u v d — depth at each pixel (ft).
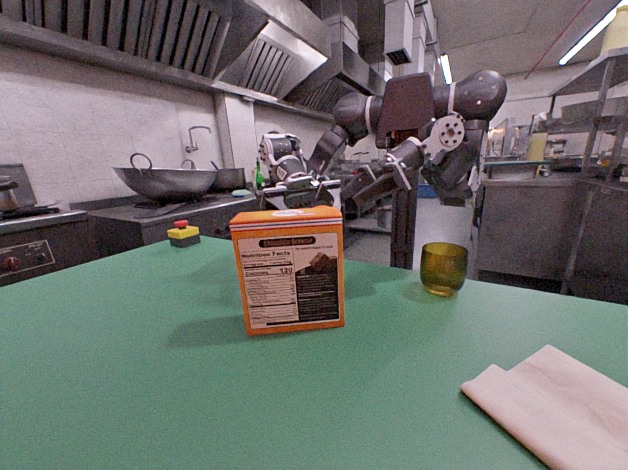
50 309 1.568
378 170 1.559
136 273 2.051
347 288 1.648
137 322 1.391
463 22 15.394
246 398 0.908
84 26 4.688
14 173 4.465
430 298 1.486
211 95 7.886
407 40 10.160
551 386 0.871
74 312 1.521
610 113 5.215
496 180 5.986
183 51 6.085
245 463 0.710
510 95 26.415
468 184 1.672
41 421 0.860
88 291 1.781
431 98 1.891
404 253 2.435
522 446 0.719
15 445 0.787
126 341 1.241
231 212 5.610
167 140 6.856
